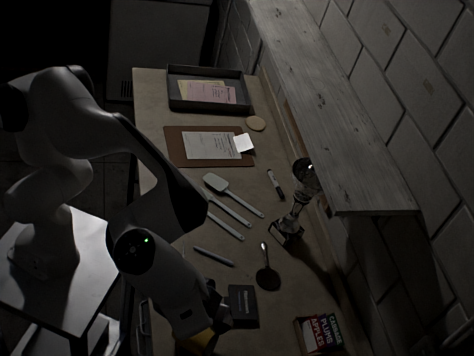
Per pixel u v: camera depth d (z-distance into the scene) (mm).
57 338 1848
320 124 1276
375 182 1165
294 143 1867
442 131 1066
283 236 1563
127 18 2809
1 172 2651
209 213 1601
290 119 1874
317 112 1310
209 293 850
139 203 791
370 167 1200
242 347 1311
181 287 763
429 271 1103
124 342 2115
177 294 764
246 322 1366
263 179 1780
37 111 859
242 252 1532
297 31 1611
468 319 982
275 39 1538
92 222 1594
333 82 1436
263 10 1664
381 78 1301
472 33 970
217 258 1487
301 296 1467
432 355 1032
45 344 1820
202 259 1480
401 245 1210
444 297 1051
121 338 2025
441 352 1038
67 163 1178
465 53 992
